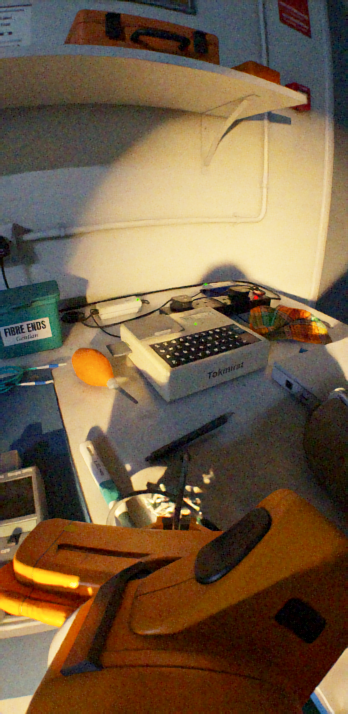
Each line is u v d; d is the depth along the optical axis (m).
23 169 0.590
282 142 0.825
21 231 0.658
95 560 0.143
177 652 0.053
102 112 0.596
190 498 0.283
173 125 0.678
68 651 0.061
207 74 0.420
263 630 0.061
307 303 1.232
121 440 0.364
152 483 0.305
